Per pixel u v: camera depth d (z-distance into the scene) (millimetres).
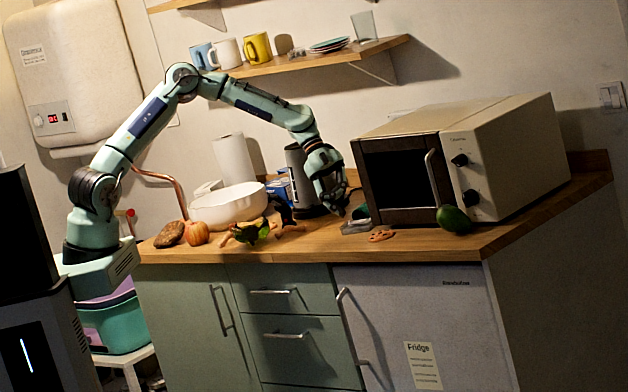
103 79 4990
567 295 3675
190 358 4503
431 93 4202
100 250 3910
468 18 4006
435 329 3677
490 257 3467
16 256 3715
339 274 3868
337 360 3994
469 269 3520
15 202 3678
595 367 3750
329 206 3955
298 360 4118
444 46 4104
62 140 5082
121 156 3916
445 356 3685
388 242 3736
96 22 4978
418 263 3668
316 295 3962
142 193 5400
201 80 4012
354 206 4266
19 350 3760
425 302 3669
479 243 3478
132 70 5086
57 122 5043
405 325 3752
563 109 3879
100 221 3890
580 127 3859
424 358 3743
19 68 5114
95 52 4971
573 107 3852
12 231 3699
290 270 4005
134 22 5082
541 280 3602
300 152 4251
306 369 4106
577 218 3718
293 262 3936
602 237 3793
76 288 3796
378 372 3892
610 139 3801
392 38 4151
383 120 4378
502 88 4006
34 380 3775
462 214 3596
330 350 4001
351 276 3836
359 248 3759
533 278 3580
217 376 4432
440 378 3726
